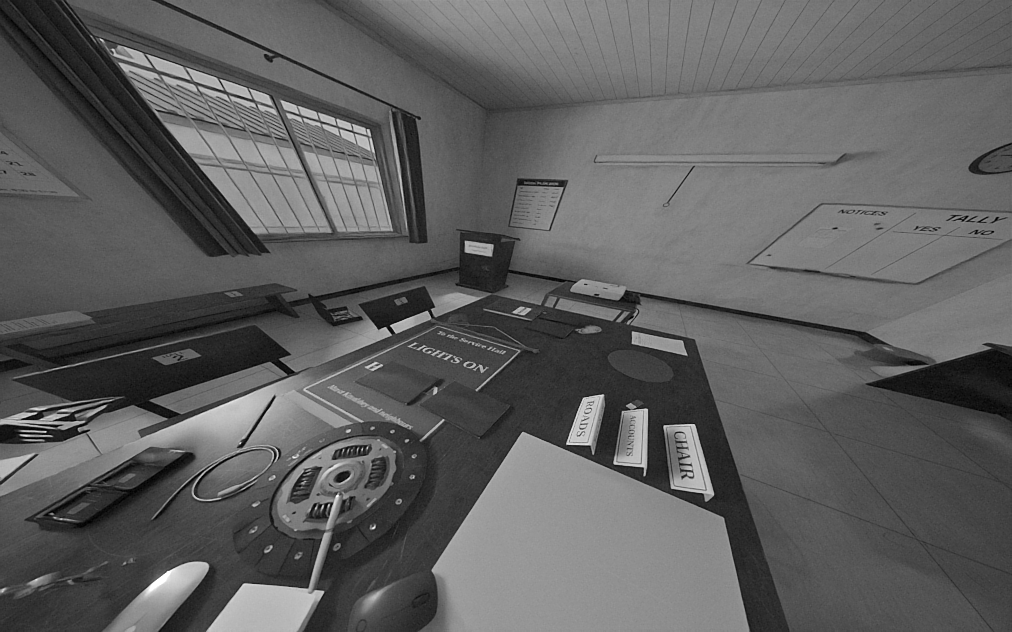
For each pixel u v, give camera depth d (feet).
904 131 5.517
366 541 1.126
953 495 3.318
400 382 2.157
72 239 3.835
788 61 4.946
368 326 6.483
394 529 1.203
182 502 1.237
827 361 6.691
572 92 6.881
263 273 6.147
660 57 5.147
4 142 3.073
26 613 0.889
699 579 1.117
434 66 6.179
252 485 1.302
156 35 3.430
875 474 3.526
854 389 5.521
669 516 1.351
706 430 1.955
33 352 3.769
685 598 1.057
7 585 0.945
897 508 3.094
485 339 3.013
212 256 5.016
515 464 1.560
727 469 1.649
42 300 3.941
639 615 1.000
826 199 6.731
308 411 1.819
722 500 1.457
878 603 2.262
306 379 2.137
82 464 1.364
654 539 1.246
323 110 5.495
